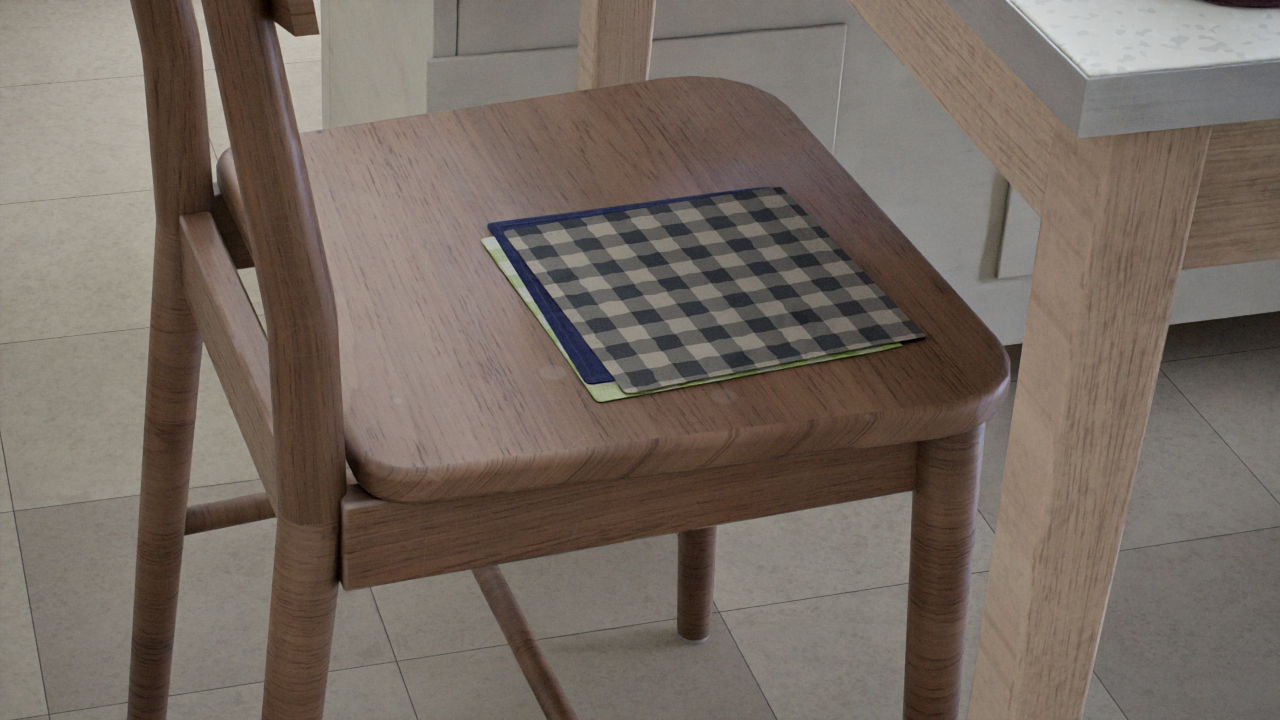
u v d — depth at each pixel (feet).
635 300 4.534
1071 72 3.198
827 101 6.397
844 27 6.297
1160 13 3.335
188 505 6.506
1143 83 3.189
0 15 8.954
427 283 4.567
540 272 4.601
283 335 3.905
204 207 4.890
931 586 4.582
